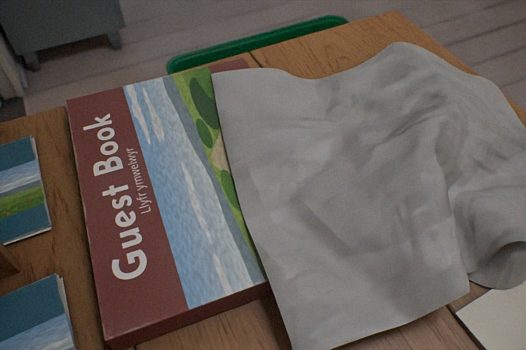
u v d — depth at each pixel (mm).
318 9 1925
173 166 344
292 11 1917
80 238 328
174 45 1763
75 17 1572
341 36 493
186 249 296
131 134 367
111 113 383
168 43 1772
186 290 277
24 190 353
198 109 385
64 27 1579
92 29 1629
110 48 1756
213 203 320
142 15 1909
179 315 269
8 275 307
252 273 284
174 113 382
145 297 275
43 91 1589
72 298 298
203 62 1242
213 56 1242
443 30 1811
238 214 314
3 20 1476
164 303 272
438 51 473
